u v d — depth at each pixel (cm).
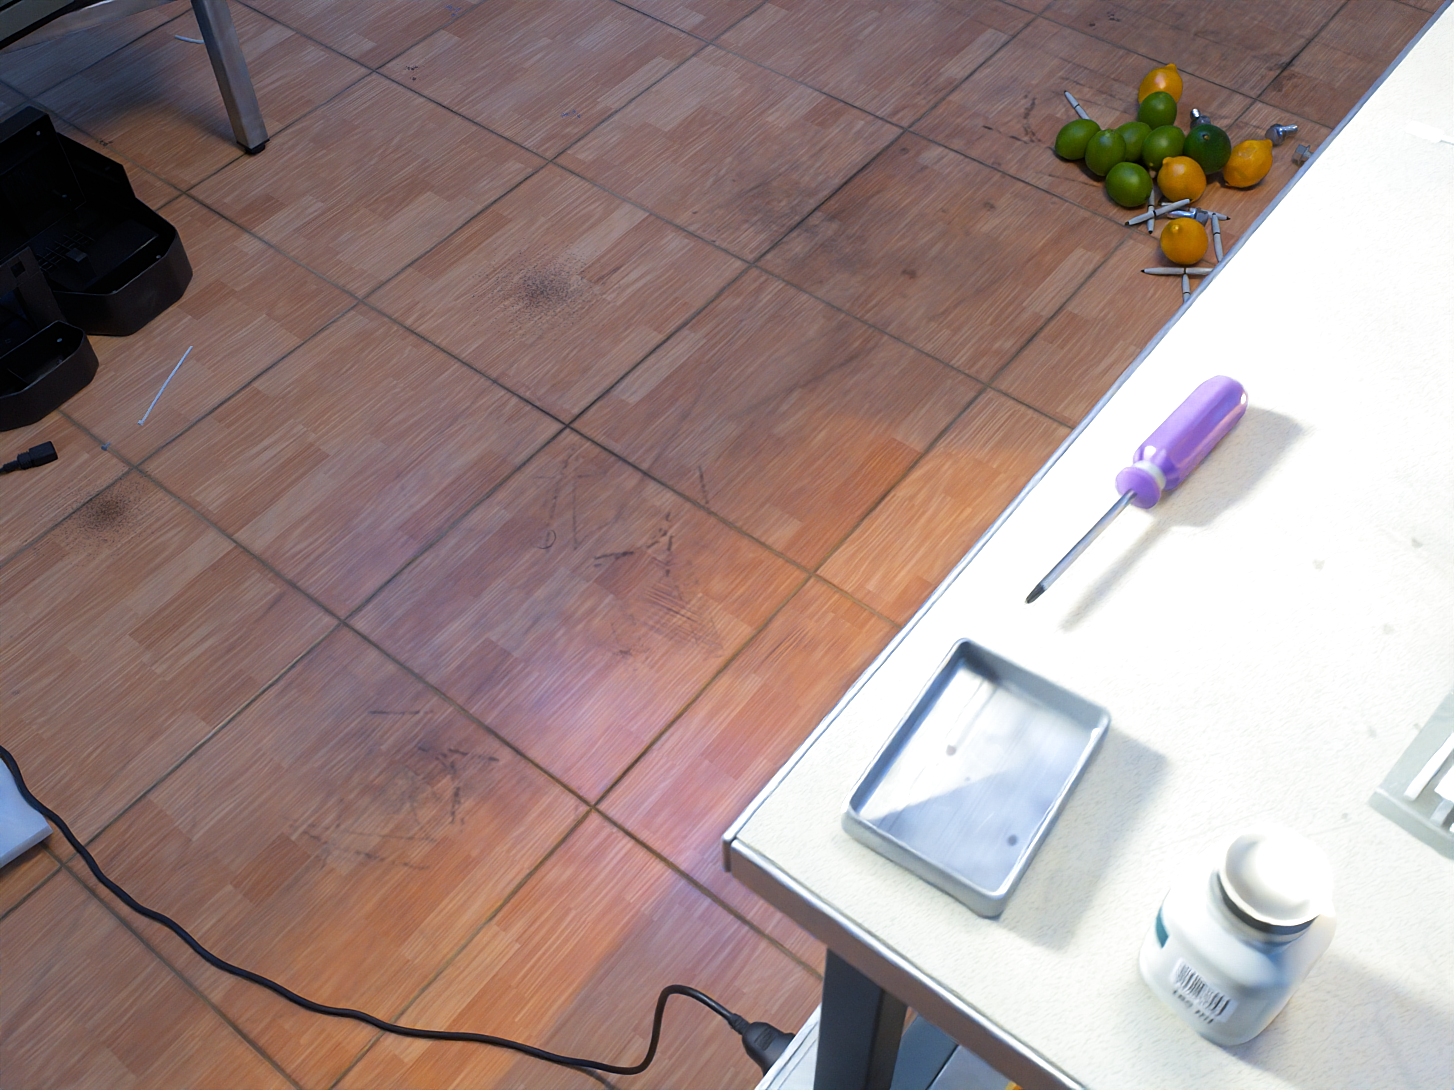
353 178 230.6
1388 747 73.0
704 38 252.2
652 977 148.9
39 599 180.6
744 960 149.7
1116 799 71.5
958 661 76.0
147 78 248.8
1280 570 79.9
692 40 251.9
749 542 183.4
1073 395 197.8
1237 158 220.0
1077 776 70.0
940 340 204.9
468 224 223.0
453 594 179.5
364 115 240.8
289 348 207.1
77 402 201.5
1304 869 58.7
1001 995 65.6
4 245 222.1
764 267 215.3
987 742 73.2
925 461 191.1
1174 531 81.8
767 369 202.2
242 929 153.1
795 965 149.3
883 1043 89.8
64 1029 147.0
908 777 72.1
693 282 213.6
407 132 237.7
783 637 174.4
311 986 149.1
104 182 218.6
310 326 209.8
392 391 201.3
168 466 193.7
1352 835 70.1
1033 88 240.9
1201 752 73.0
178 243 210.9
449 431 196.4
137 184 231.0
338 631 176.5
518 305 211.5
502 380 202.1
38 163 221.8
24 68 251.5
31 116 214.3
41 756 166.7
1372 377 88.7
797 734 166.1
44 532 187.2
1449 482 83.5
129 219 218.2
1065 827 70.7
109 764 165.8
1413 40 110.4
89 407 200.8
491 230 222.0
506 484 190.4
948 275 213.2
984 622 78.2
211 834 160.1
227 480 192.0
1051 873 69.2
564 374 202.6
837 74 244.7
